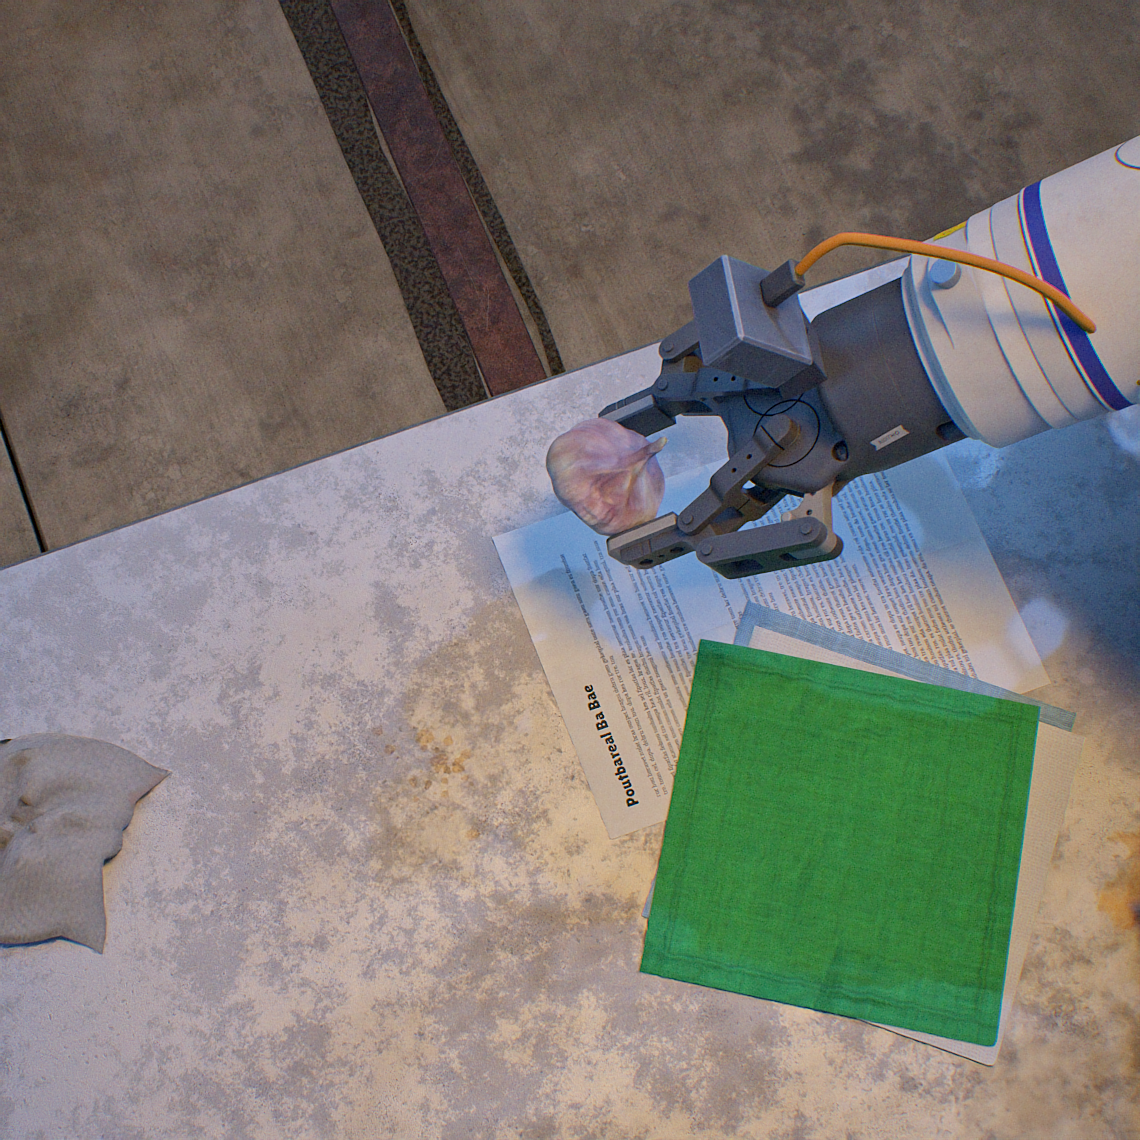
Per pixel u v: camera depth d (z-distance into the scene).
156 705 0.993
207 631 1.003
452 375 1.972
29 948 0.959
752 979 0.947
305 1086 0.939
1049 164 2.031
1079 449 1.025
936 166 2.032
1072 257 0.763
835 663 0.991
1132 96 2.052
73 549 1.017
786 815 0.969
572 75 2.068
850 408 0.827
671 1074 0.938
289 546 1.015
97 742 0.976
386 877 0.966
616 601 1.004
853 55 2.070
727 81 2.063
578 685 0.992
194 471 1.948
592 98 2.060
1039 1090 0.933
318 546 1.015
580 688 0.992
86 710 0.992
